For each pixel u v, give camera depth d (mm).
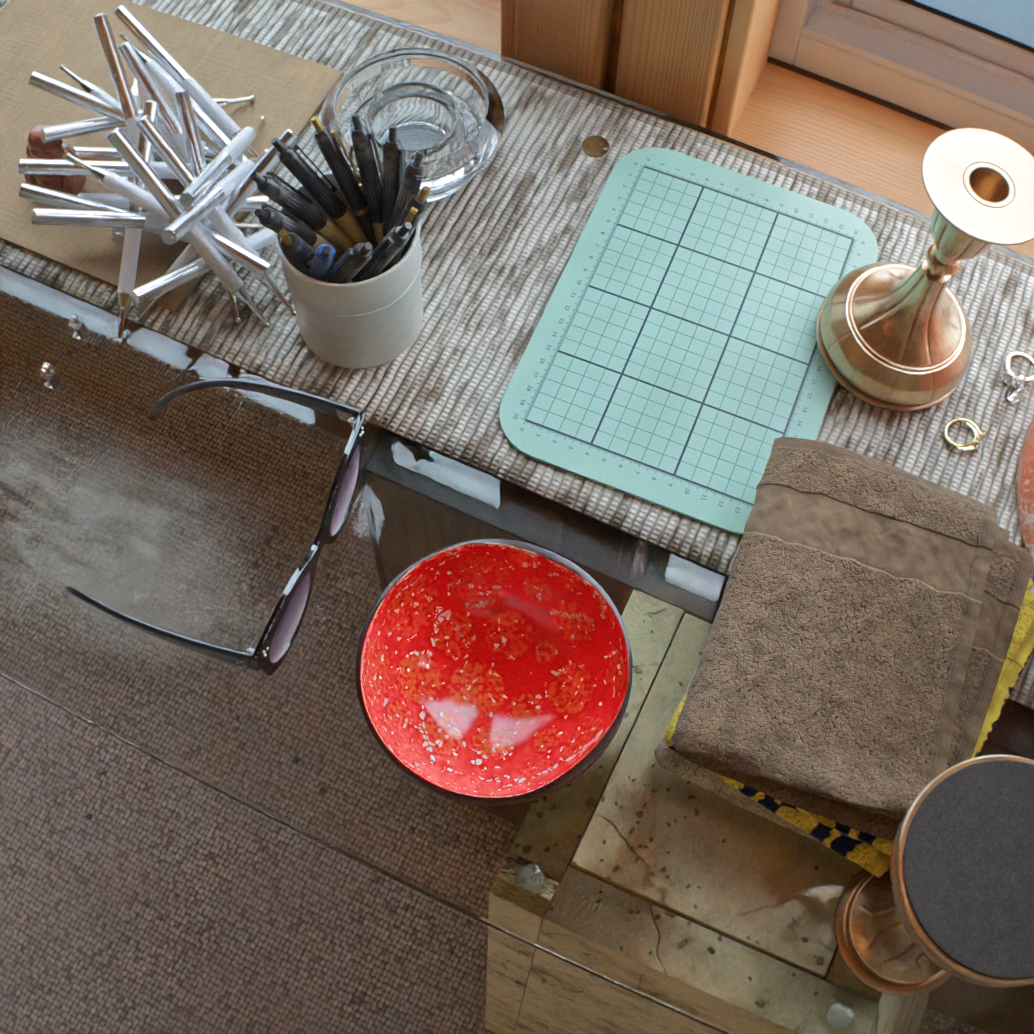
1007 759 546
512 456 782
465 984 1386
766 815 694
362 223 768
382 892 1427
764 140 939
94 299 829
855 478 722
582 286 827
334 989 1384
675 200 855
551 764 680
